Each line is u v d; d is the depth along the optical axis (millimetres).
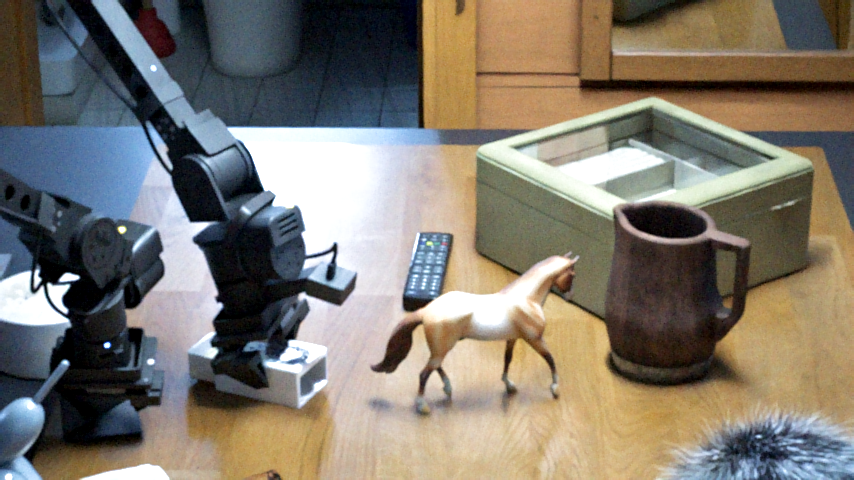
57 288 2483
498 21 3195
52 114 5114
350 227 2805
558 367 2445
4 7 3978
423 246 2700
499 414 2346
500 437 2300
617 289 2386
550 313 2571
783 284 2640
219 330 2346
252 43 5355
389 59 5535
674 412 2347
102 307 2191
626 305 2377
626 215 2412
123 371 2245
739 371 2433
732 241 2343
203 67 5484
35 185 2944
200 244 2336
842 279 2651
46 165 3009
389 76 5413
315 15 5859
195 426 2326
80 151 3056
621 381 2413
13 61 4055
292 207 2294
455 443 2289
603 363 2453
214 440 2298
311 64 5498
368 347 2493
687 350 2378
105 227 2158
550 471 2234
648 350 2379
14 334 2409
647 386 2402
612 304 2396
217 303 2350
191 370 2412
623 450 2273
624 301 2378
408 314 2571
